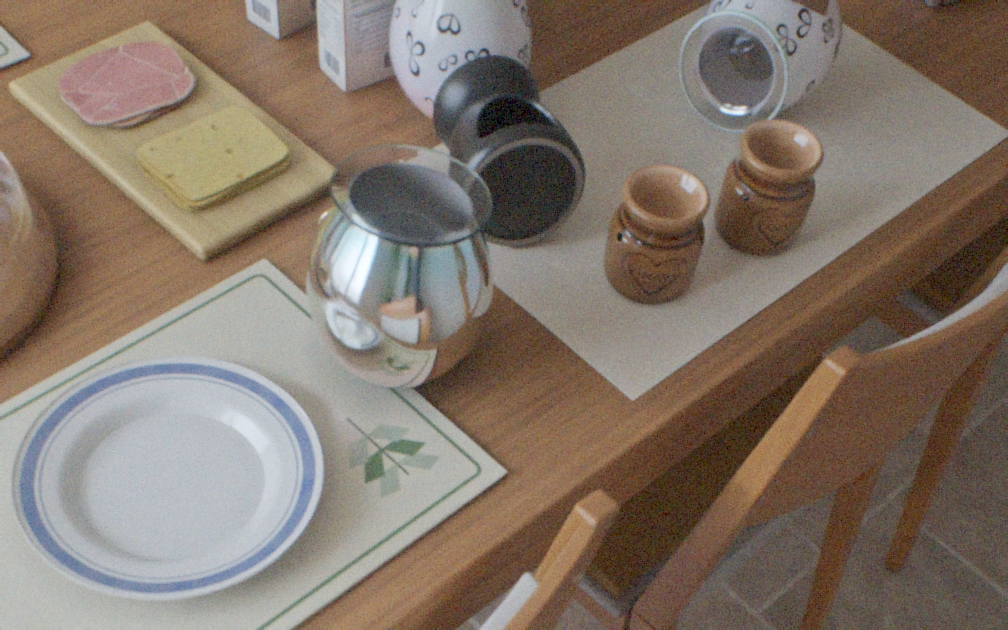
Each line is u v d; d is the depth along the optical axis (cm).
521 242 98.6
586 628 170.3
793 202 97.1
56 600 78.1
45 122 101.1
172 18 110.7
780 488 96.2
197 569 78.2
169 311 91.7
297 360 90.4
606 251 96.3
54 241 92.9
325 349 91.2
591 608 126.9
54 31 108.1
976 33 121.7
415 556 83.0
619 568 120.1
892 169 109.2
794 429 86.1
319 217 99.2
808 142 97.2
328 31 104.4
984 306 87.1
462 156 92.5
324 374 90.0
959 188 108.9
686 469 127.4
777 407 133.1
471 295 82.0
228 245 95.8
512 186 94.2
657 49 115.1
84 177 99.0
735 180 97.7
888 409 92.0
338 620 79.9
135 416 85.2
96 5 110.6
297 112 105.6
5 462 83.2
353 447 86.7
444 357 84.3
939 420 156.3
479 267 82.0
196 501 82.2
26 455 81.2
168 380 85.9
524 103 97.4
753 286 99.7
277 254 96.6
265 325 91.9
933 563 182.0
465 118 94.3
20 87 101.8
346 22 101.6
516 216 96.7
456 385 91.3
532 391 91.7
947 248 120.4
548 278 97.9
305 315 92.8
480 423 89.6
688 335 96.1
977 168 110.6
